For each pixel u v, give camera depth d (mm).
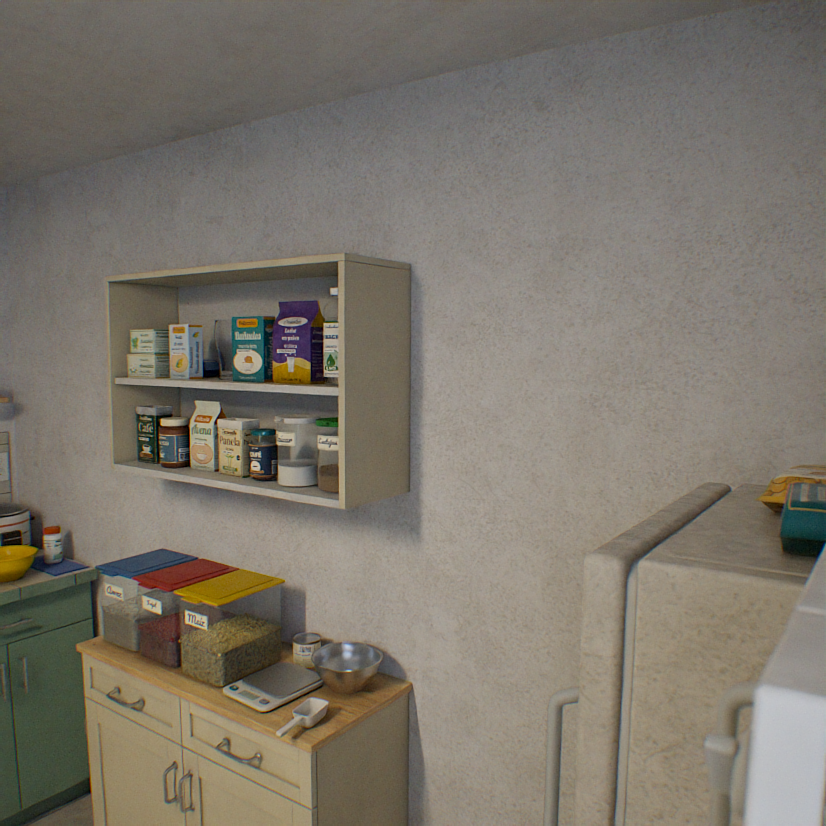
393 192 1805
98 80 1724
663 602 803
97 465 2630
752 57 1323
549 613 1648
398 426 1784
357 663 1916
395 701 1841
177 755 1870
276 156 2019
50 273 2723
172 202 2286
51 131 2133
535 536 1654
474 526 1744
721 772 349
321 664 1881
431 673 1847
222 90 1810
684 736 799
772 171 1321
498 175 1640
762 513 1046
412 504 1842
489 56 1593
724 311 1390
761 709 290
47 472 2837
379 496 1738
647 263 1466
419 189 1761
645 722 824
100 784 2104
